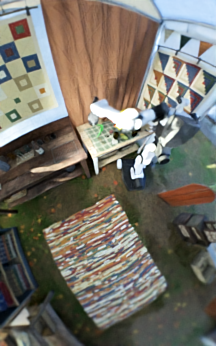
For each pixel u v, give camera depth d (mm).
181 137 589
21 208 1358
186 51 499
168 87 882
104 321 616
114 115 521
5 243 845
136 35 535
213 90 503
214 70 418
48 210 1413
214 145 2638
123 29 464
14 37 233
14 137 942
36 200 1460
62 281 919
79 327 519
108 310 730
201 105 676
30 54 390
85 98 1032
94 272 1044
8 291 432
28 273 842
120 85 1074
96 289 910
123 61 785
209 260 982
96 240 1280
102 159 1709
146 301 801
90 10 271
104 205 1539
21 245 1076
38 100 750
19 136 888
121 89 1128
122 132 1301
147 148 1004
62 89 802
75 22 324
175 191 1212
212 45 271
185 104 517
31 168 891
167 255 1181
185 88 725
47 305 578
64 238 1247
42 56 451
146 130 1355
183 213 1444
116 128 1330
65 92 849
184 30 361
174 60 625
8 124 731
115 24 409
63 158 953
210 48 323
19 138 901
